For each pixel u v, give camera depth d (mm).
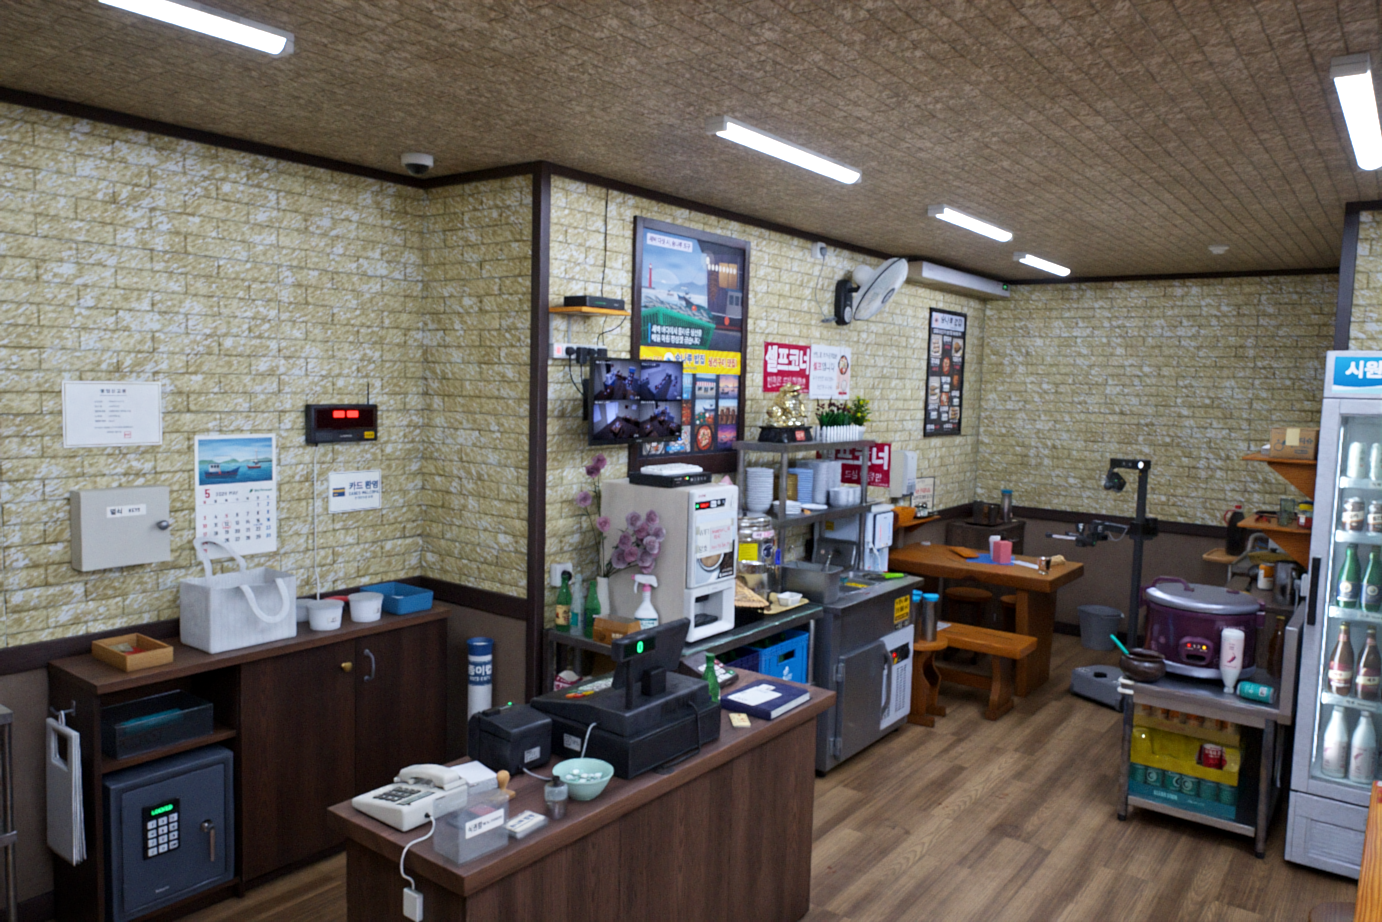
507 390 3832
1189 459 6581
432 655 3837
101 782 2906
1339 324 4031
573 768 2477
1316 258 5659
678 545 3624
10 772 2590
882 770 4526
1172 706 3926
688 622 2766
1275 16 2058
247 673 3227
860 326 5785
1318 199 3960
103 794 2952
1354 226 3983
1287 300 6195
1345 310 4016
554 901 2270
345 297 3825
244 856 3266
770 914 3081
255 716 3261
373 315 3931
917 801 4200
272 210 3561
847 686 4403
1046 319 7101
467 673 4066
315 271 3716
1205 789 3917
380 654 3641
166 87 2814
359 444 3933
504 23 2224
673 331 4342
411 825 2201
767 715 2989
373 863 2248
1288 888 3547
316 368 3748
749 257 4757
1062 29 2166
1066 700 5618
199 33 2348
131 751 3043
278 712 3327
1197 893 3493
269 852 3339
